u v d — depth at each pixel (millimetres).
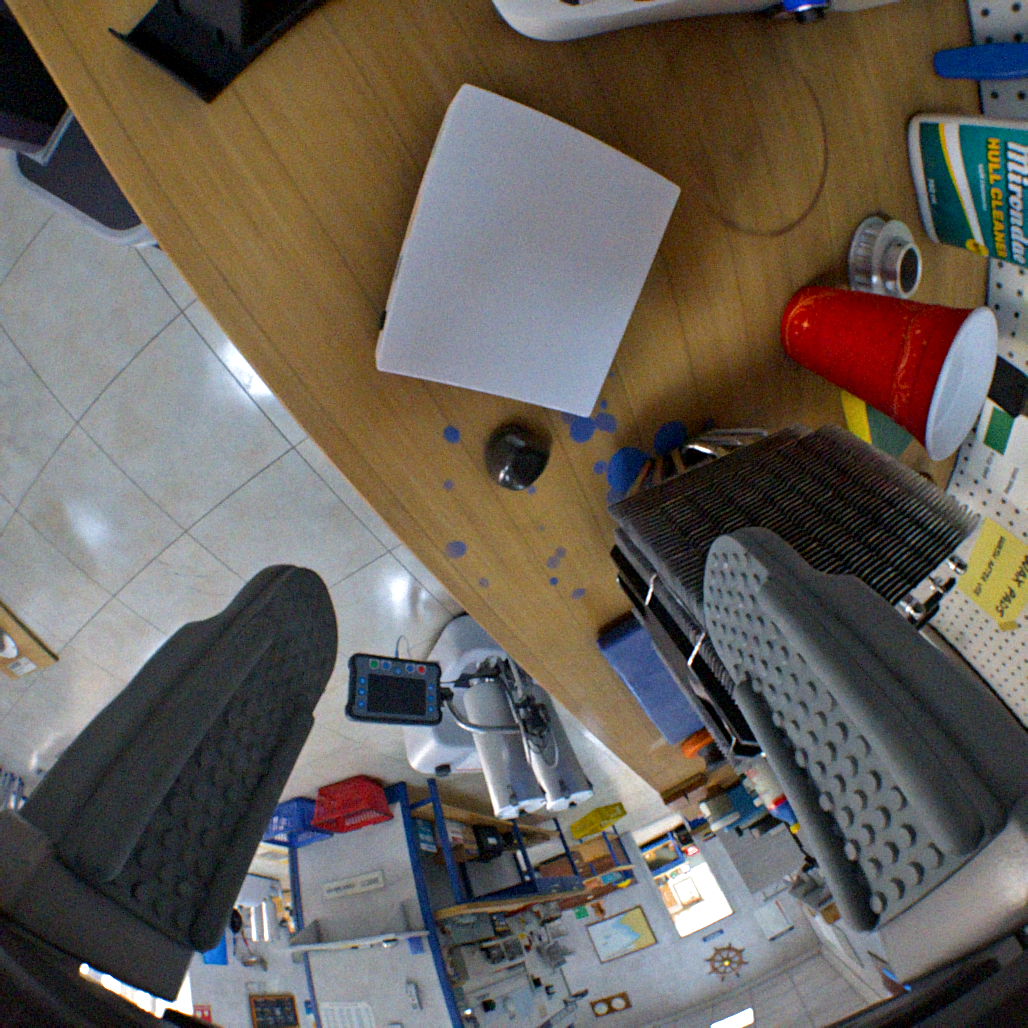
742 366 217
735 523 152
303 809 2078
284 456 1038
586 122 126
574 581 277
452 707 1181
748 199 159
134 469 901
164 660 51
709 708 161
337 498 1158
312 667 80
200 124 87
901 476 138
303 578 82
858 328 156
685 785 780
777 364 223
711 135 137
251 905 2795
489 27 94
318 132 105
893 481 138
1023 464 255
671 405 219
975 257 214
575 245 133
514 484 199
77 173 345
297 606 78
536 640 303
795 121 135
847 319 162
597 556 270
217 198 107
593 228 131
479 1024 1467
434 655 1581
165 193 98
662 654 217
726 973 3599
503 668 1468
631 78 116
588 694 379
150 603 1136
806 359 200
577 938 4881
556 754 1138
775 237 174
